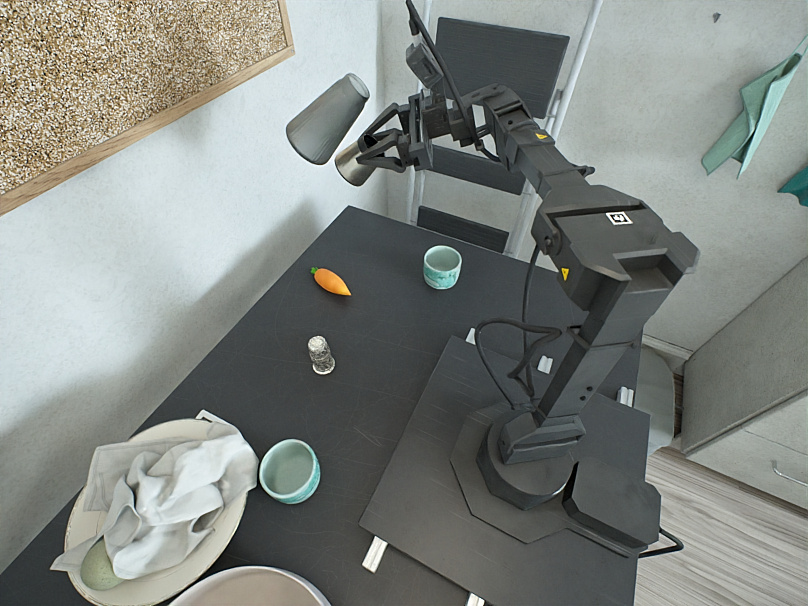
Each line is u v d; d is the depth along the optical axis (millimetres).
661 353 1582
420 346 792
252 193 950
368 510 578
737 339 1270
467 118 509
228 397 721
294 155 1040
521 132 453
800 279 1086
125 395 825
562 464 541
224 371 756
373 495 591
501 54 1040
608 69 1008
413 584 543
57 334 656
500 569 532
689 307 1395
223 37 723
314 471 574
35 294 605
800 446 1046
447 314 844
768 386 1046
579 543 551
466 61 1089
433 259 904
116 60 581
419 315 842
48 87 521
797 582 1192
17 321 596
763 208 1070
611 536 543
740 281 1243
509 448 493
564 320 833
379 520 570
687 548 1249
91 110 575
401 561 560
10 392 623
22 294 590
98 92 575
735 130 932
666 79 968
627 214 331
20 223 556
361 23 1096
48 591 538
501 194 1421
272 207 1034
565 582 523
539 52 999
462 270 927
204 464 565
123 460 599
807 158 951
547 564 535
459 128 527
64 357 681
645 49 946
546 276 915
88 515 552
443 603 529
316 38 958
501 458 547
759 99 856
